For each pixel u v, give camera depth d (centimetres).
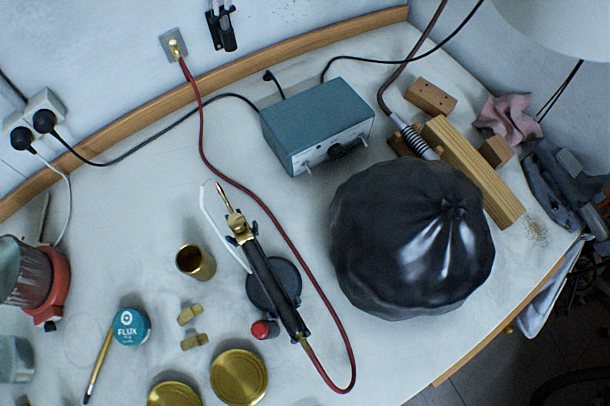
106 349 39.1
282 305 30.3
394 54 62.7
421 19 65.2
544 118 49.0
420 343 39.2
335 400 36.7
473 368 112.2
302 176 50.5
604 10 9.7
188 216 48.3
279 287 31.4
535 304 63.9
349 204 35.5
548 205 45.3
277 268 42.5
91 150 52.6
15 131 36.0
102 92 46.6
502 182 44.9
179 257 40.0
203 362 39.2
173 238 46.9
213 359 39.4
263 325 30.1
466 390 108.6
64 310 42.1
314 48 63.4
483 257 29.7
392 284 30.7
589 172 43.7
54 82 38.9
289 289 41.3
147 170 52.3
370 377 37.7
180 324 41.2
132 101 52.3
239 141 53.9
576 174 40.3
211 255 45.6
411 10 66.2
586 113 39.3
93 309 42.2
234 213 32.7
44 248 42.7
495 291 41.3
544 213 46.1
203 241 46.5
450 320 40.2
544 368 107.7
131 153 54.2
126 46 42.4
